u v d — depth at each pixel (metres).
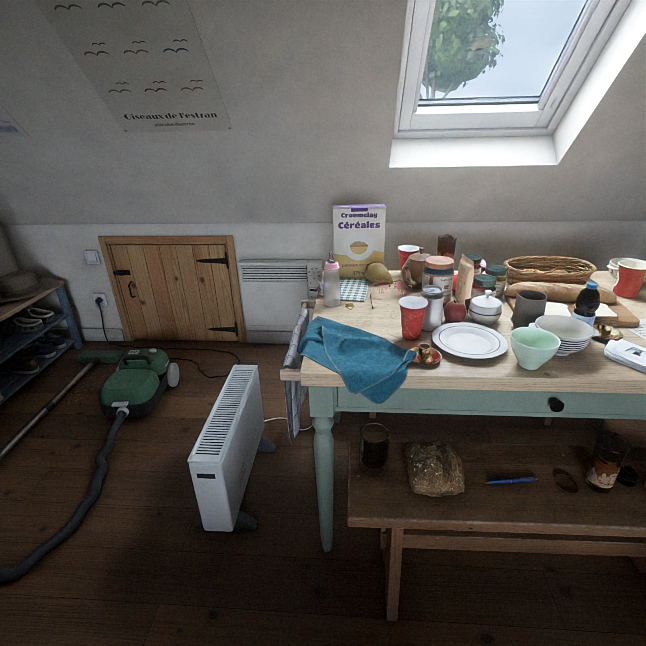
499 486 1.088
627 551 1.189
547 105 1.737
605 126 1.614
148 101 1.579
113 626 1.223
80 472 1.754
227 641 1.181
